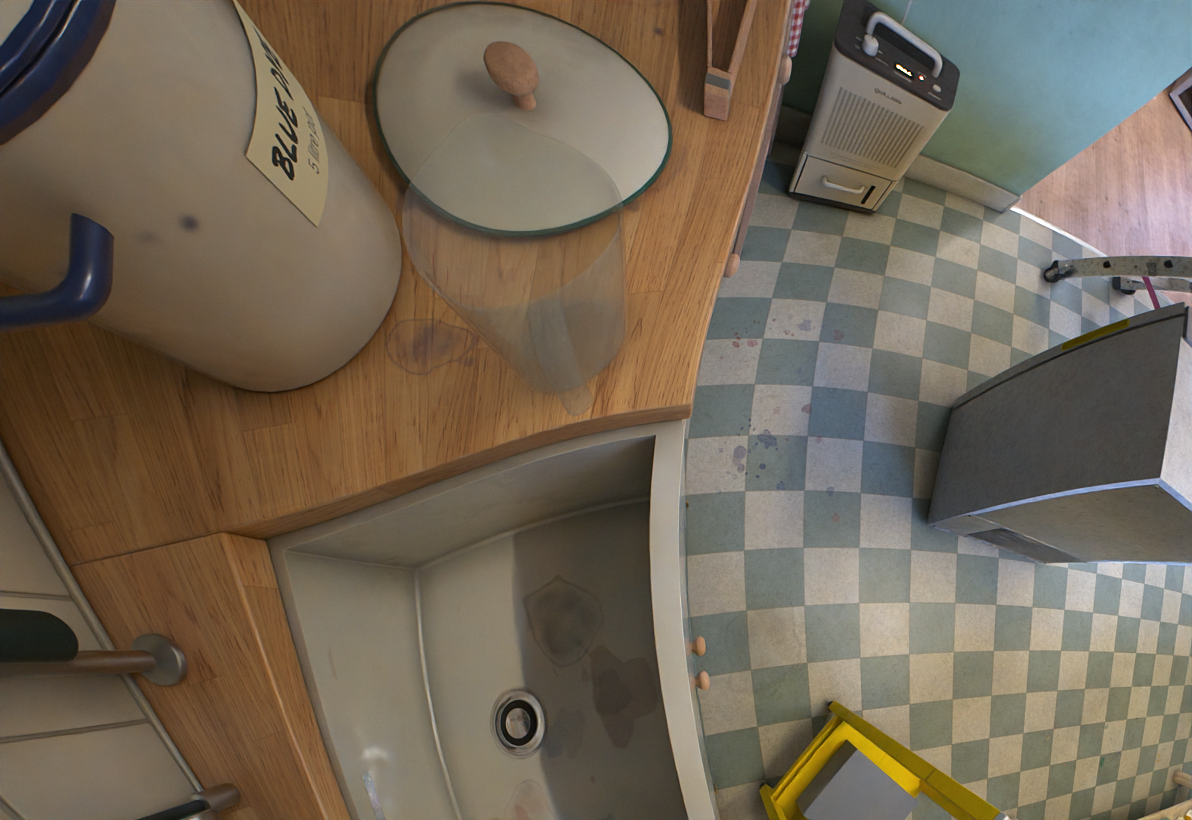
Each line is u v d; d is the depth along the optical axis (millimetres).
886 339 801
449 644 252
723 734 1103
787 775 1145
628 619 431
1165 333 465
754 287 497
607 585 392
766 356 666
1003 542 1242
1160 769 2475
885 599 1219
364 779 130
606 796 497
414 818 223
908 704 1416
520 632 332
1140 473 594
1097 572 1629
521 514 235
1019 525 1032
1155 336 482
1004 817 624
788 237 416
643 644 458
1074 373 649
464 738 315
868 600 1191
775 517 933
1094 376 614
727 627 992
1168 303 1111
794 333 661
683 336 159
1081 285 922
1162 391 516
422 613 199
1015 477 837
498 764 367
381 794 159
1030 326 967
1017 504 866
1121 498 701
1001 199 512
